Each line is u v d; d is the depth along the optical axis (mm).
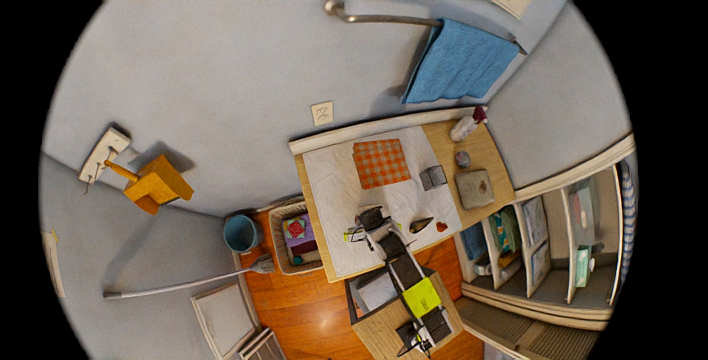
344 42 347
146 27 100
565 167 366
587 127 185
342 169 744
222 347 727
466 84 422
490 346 1051
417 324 300
